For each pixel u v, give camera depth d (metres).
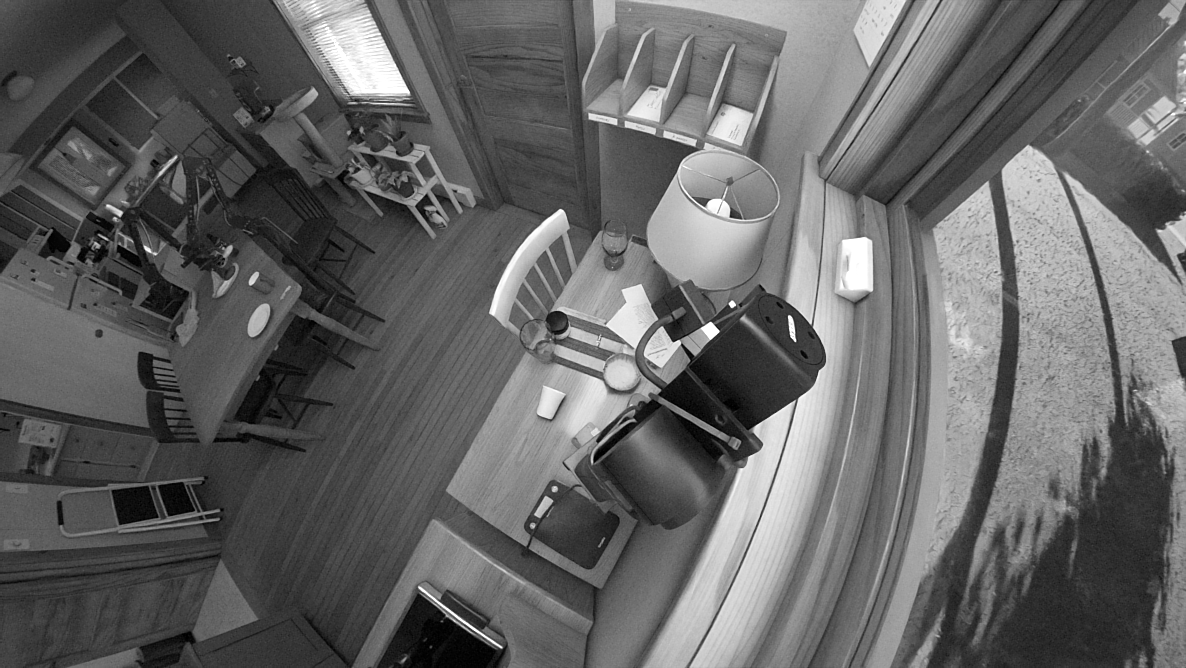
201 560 1.058
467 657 0.441
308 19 1.160
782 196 0.721
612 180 1.372
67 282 0.847
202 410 0.877
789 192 0.660
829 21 0.466
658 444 0.155
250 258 1.228
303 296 1.404
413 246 2.084
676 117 0.770
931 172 0.275
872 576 0.175
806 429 0.284
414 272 1.981
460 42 1.070
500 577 0.550
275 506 1.361
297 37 1.193
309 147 1.777
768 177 0.536
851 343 0.316
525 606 0.505
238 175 2.805
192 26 1.310
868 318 0.305
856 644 0.148
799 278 0.359
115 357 1.086
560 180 1.676
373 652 0.467
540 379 0.843
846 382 0.298
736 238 0.521
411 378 1.662
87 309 0.926
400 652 0.463
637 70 0.726
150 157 2.371
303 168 2.498
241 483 1.421
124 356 1.149
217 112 2.142
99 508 0.653
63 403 0.741
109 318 1.088
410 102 1.540
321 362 1.757
